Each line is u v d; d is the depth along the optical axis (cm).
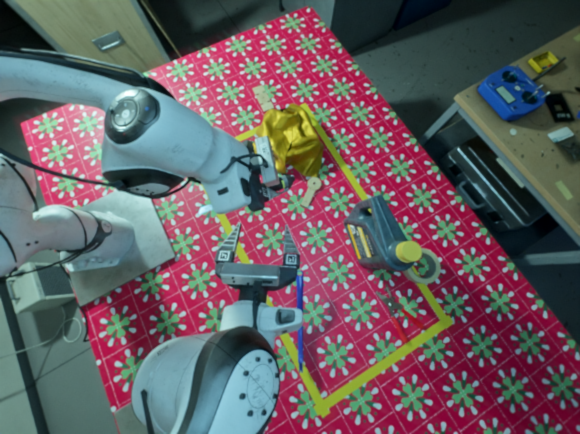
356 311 76.0
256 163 43.6
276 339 73.6
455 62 195.1
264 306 38.7
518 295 78.0
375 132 93.4
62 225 56.3
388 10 176.9
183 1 208.5
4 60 26.5
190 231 82.0
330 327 74.7
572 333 142.4
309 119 86.7
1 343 127.7
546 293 148.2
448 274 79.5
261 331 35.1
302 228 82.9
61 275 138.8
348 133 93.1
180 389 21.8
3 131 172.5
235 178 37.1
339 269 79.4
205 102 95.9
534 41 202.2
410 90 187.1
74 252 65.0
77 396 130.4
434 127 99.2
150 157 28.2
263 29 106.4
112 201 83.0
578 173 75.5
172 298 76.3
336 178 88.0
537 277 150.7
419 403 69.7
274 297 76.8
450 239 82.6
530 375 72.0
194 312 75.3
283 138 85.3
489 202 101.9
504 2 213.8
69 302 142.9
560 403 70.2
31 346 136.5
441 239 82.6
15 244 45.9
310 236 82.2
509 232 107.0
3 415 114.0
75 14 121.4
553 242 156.8
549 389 71.1
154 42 150.8
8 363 126.0
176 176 34.1
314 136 83.9
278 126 86.1
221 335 24.0
